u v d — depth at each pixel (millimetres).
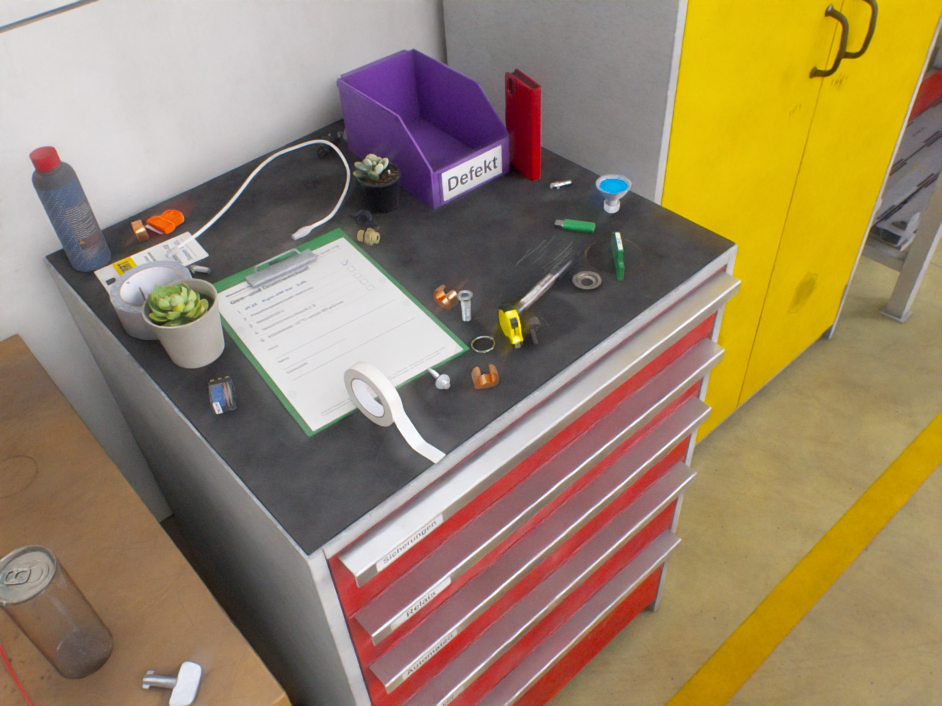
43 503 1027
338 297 1108
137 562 957
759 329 1966
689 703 1687
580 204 1232
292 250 1165
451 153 1349
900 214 2404
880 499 2000
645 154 1298
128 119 1248
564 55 1324
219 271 1173
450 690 1187
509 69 1441
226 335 1076
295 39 1368
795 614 1807
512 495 1061
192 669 850
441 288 1076
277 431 953
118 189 1294
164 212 1271
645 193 1341
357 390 947
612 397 1125
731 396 2076
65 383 1405
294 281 1139
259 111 1391
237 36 1298
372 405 951
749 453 2124
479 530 1027
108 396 1477
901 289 2370
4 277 1243
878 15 1542
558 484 1069
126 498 1024
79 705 841
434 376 986
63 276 1189
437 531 986
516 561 1139
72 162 1224
